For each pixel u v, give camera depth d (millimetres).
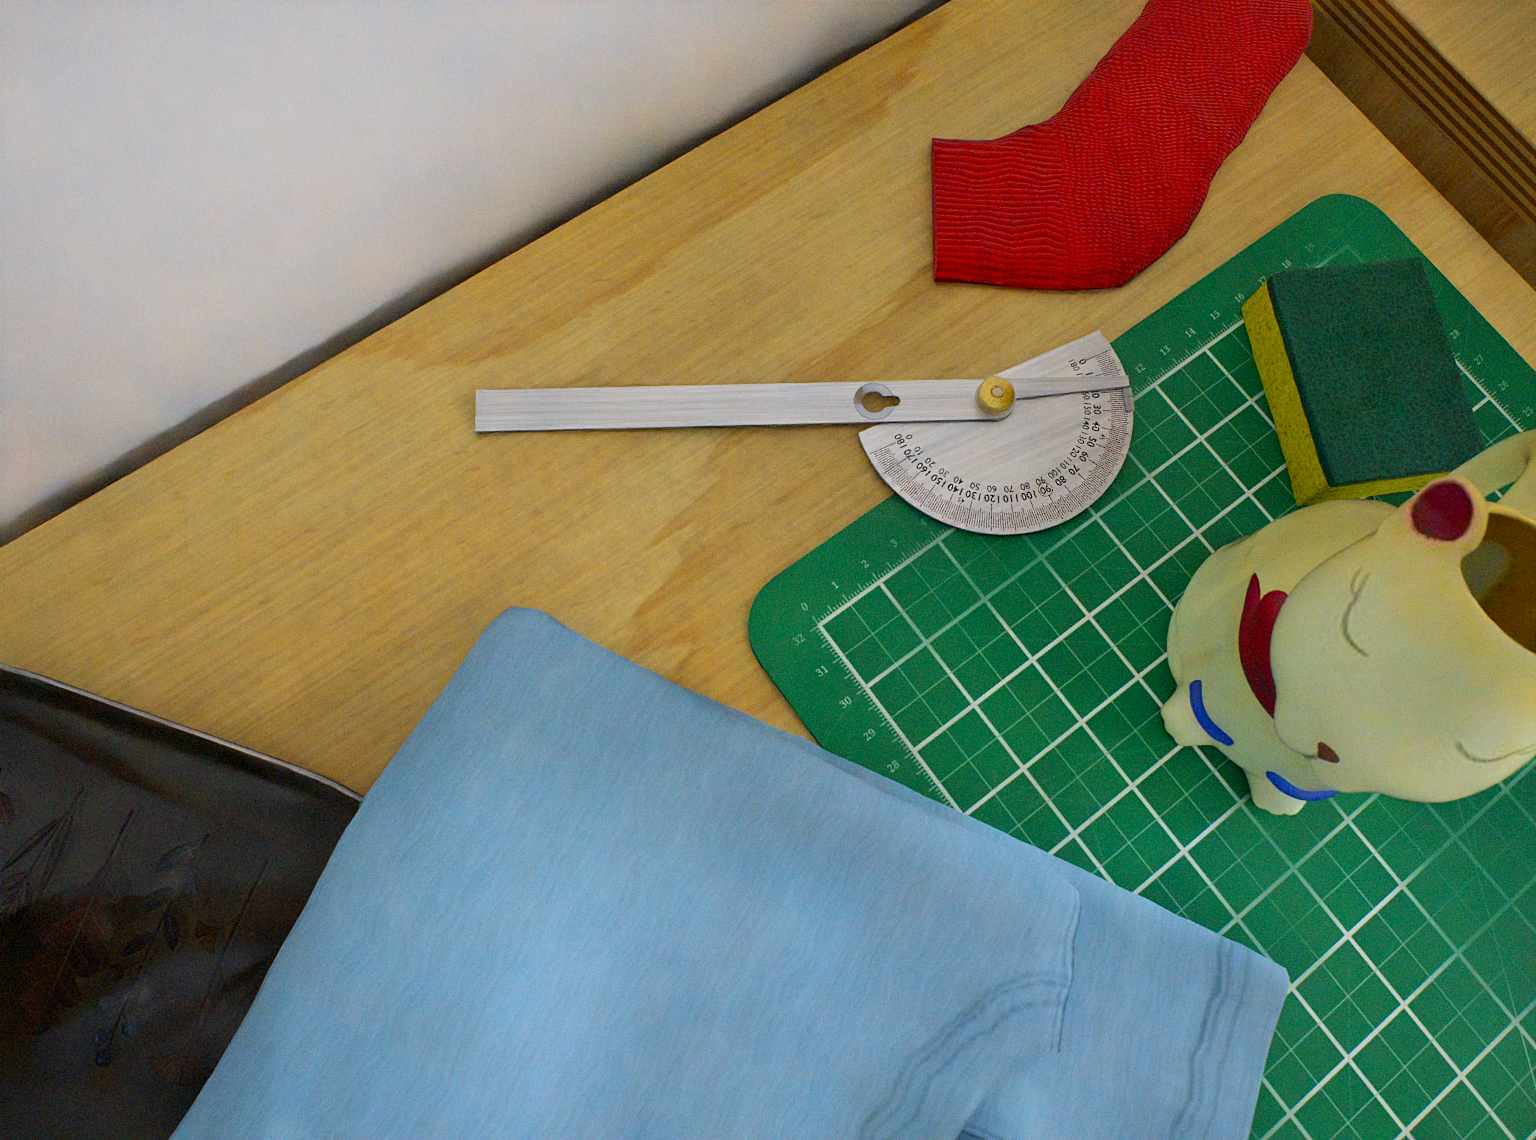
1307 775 301
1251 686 291
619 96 352
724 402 355
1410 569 242
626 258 372
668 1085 292
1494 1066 315
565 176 369
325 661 327
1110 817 327
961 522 347
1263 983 309
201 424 357
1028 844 322
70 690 303
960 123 397
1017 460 355
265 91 265
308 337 355
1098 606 346
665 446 354
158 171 265
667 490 350
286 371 362
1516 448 290
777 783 307
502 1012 282
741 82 389
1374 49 445
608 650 319
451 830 288
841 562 344
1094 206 381
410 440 348
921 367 368
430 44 285
